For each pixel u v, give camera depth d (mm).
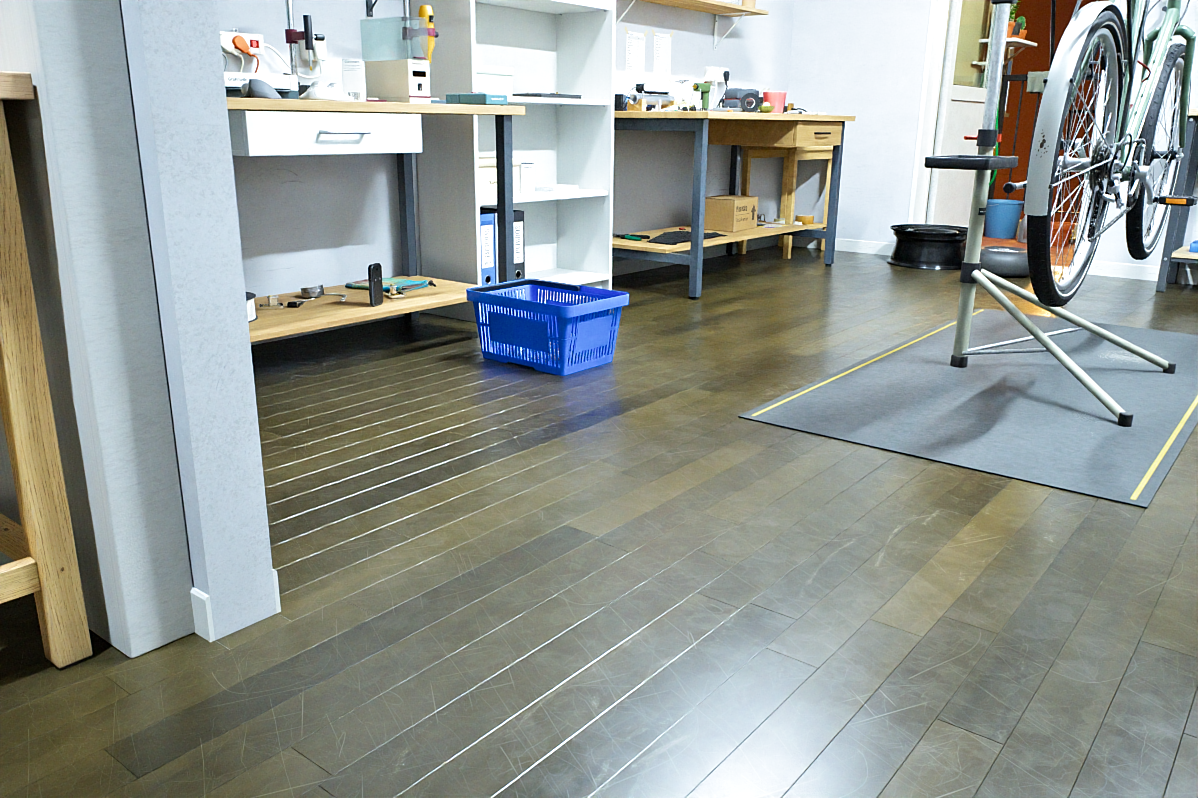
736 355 3015
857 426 2303
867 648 1333
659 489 1903
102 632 1326
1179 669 1290
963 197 5826
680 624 1391
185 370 1223
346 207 3273
